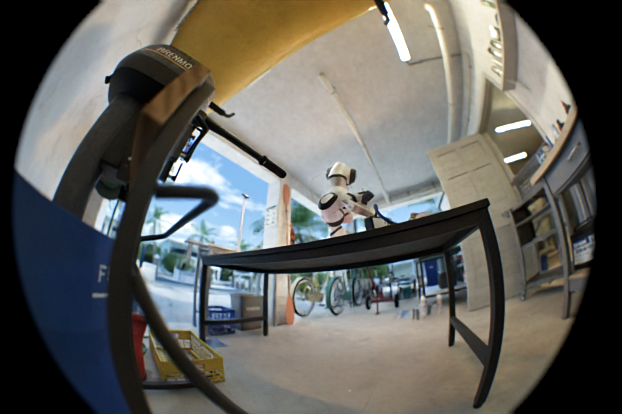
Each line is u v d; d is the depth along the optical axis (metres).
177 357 0.098
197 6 0.274
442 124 1.732
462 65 0.816
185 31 0.385
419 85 1.302
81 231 0.087
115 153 0.202
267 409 0.317
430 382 0.313
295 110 1.831
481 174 1.202
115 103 0.190
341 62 1.237
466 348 0.418
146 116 0.125
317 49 1.118
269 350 0.984
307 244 0.638
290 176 3.030
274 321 1.748
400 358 0.649
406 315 1.639
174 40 0.421
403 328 1.197
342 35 0.954
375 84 1.429
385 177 3.090
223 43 0.518
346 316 2.228
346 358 0.816
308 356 0.896
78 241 0.079
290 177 3.024
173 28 0.381
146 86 0.229
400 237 0.461
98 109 0.297
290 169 2.918
